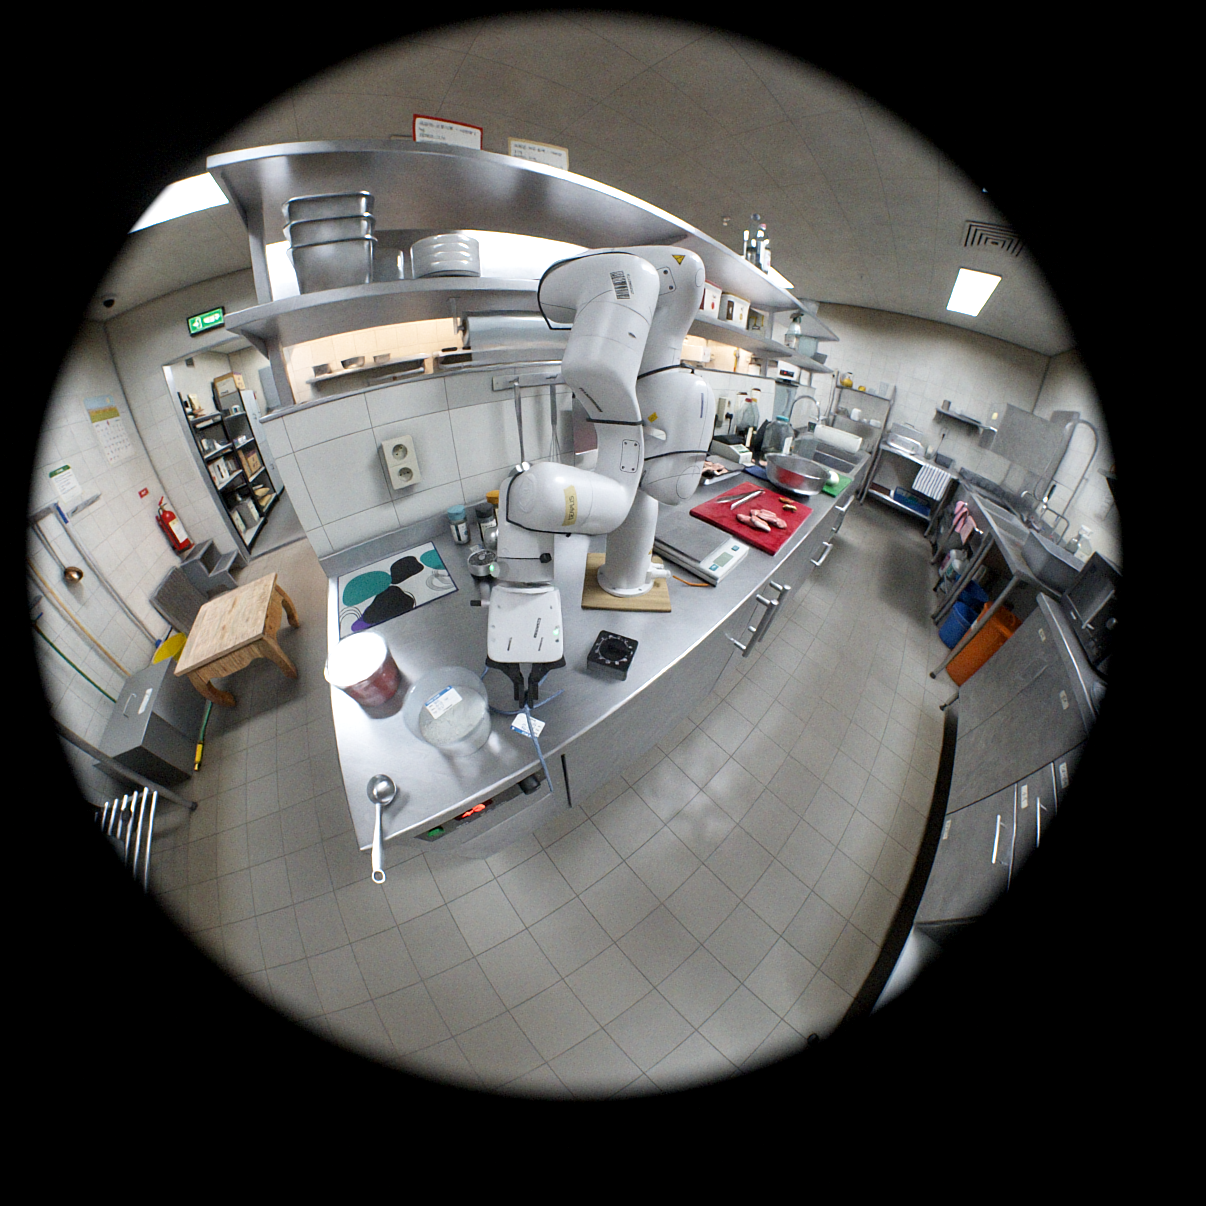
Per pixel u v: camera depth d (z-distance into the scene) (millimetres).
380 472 680
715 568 655
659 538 742
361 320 537
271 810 712
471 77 354
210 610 1112
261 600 1215
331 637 526
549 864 751
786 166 708
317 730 1066
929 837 514
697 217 1515
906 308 1830
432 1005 320
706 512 911
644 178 1105
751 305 1443
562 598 636
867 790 775
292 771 878
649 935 539
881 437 2911
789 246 1606
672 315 346
